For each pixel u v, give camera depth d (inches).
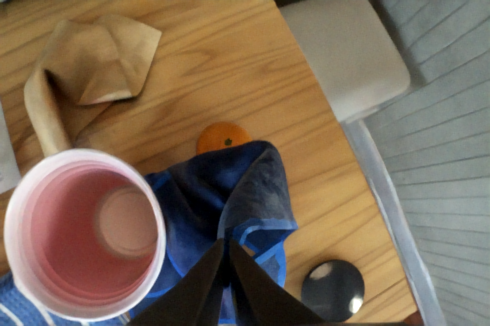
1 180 10.22
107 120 11.02
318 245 11.14
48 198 6.98
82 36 9.88
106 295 6.67
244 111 11.59
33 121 9.12
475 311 34.33
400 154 39.62
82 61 9.85
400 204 43.82
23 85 10.86
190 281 3.35
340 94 26.34
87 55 10.08
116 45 10.92
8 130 10.56
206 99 11.51
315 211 11.31
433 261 40.41
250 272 3.60
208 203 9.85
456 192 31.53
